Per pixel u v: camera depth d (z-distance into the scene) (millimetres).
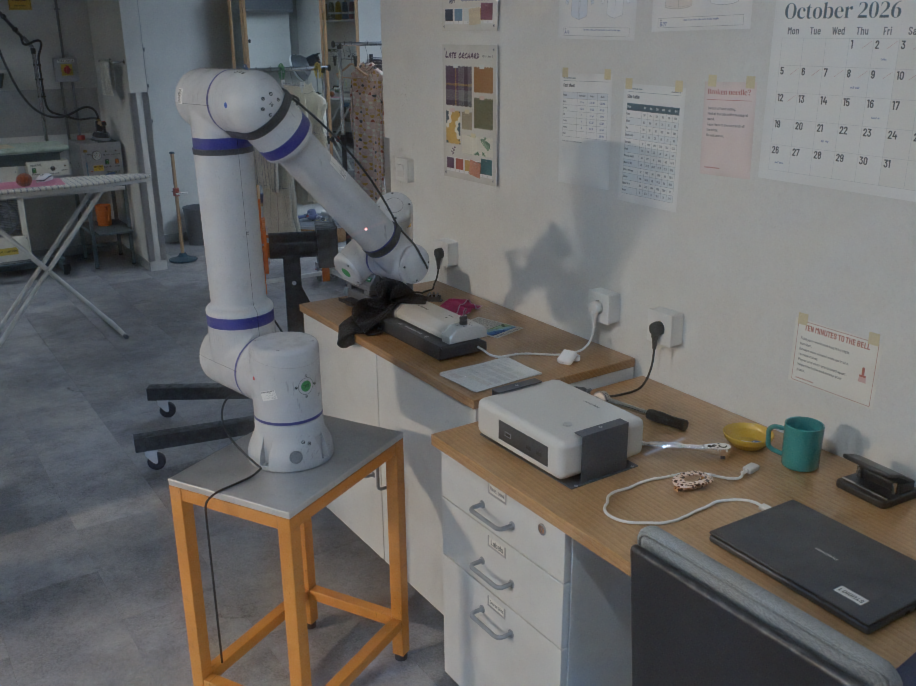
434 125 3097
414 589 2799
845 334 1917
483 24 2743
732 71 2035
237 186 2028
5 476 3544
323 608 2711
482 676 2153
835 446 1991
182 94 1994
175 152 7369
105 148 6506
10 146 6303
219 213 2037
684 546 1341
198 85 1953
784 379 2072
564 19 2460
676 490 1828
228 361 2130
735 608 1231
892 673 1081
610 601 1896
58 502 3342
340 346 2691
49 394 4354
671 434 2089
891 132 1751
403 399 2512
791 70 1908
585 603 1853
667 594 1337
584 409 1971
